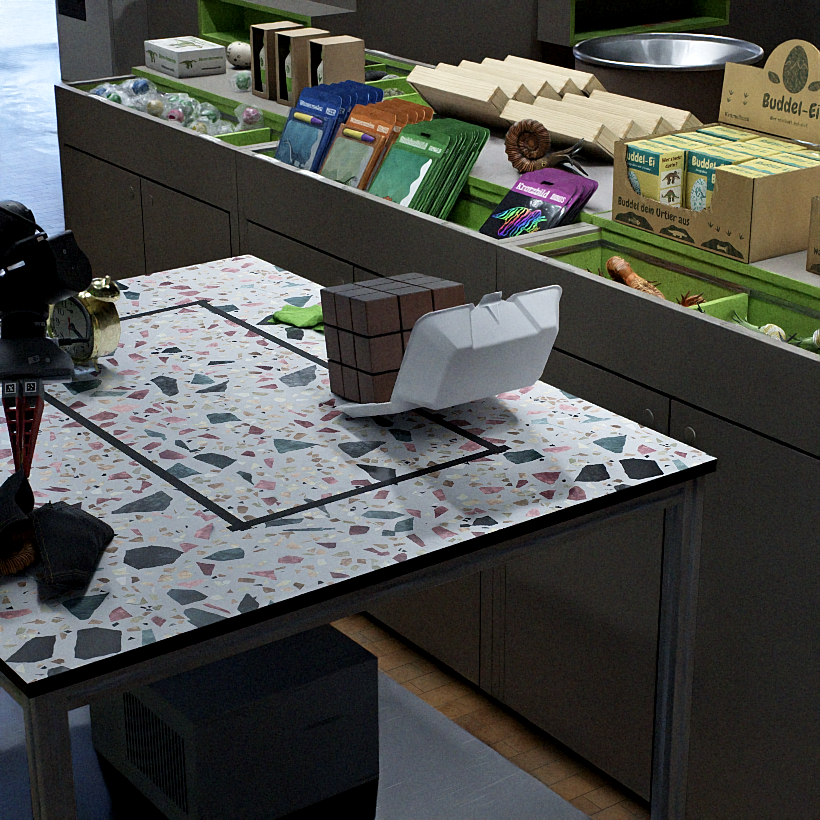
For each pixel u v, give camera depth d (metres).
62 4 8.949
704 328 2.672
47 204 6.823
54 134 7.949
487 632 3.333
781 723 2.721
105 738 2.772
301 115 3.677
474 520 2.139
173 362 2.663
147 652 1.863
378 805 2.669
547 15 7.034
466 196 3.455
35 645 1.860
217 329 2.804
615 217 3.106
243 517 2.151
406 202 3.394
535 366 2.355
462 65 3.929
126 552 2.064
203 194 3.872
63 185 4.465
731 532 2.719
